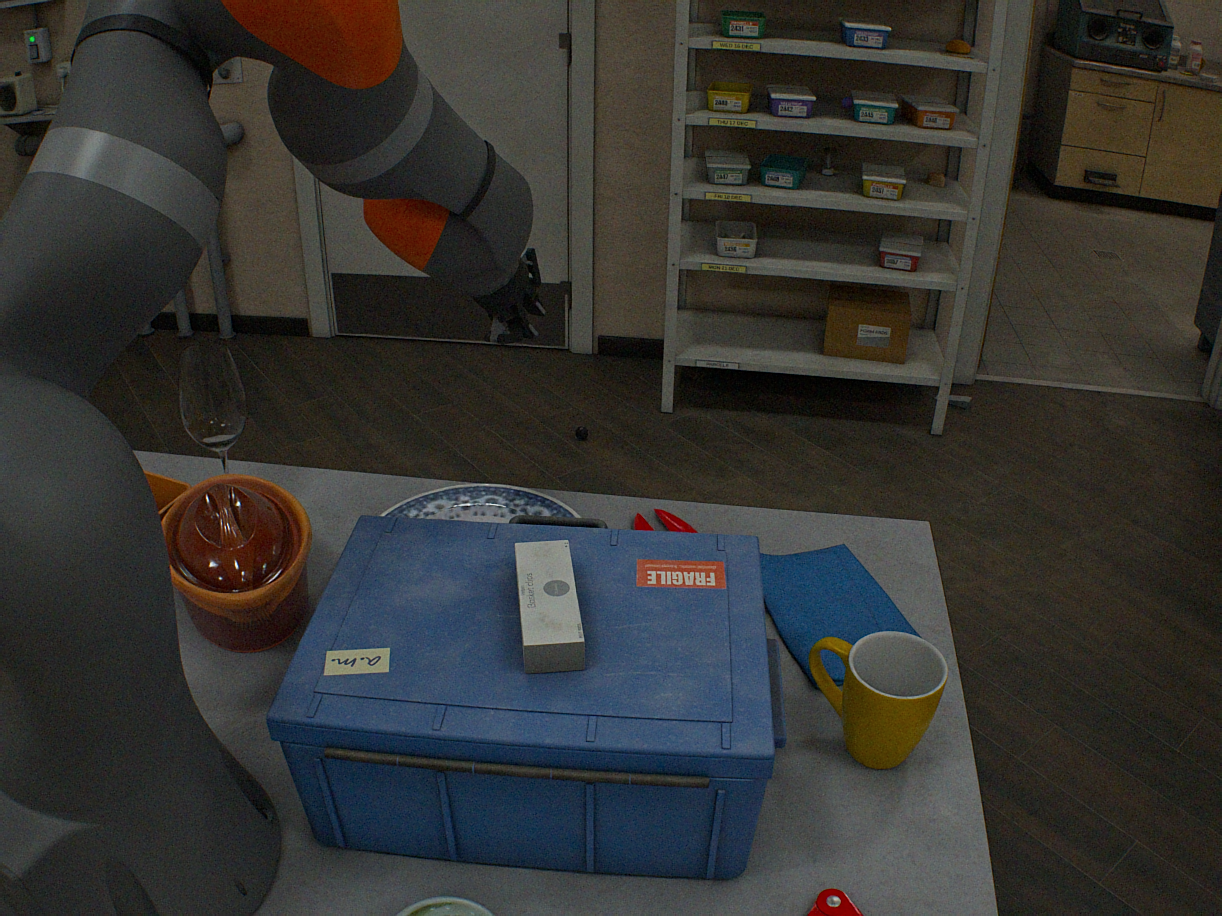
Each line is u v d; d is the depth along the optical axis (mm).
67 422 541
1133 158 5421
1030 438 3129
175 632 635
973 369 3421
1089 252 4833
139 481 572
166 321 3773
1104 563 2543
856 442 3088
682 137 2771
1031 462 2998
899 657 887
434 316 3623
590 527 948
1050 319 4014
